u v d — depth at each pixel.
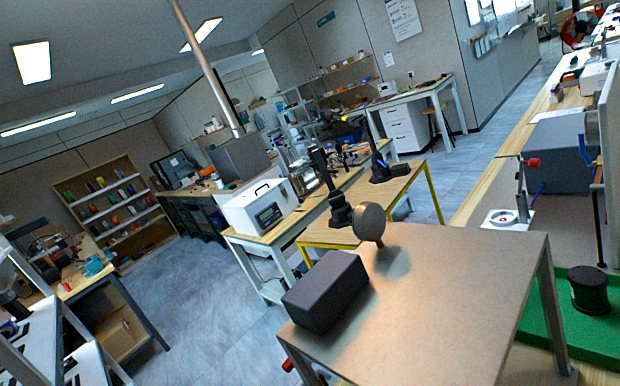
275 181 2.178
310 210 2.068
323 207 2.165
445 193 3.109
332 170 2.190
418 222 2.832
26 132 6.074
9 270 3.065
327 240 1.651
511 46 5.298
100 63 4.119
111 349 2.372
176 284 3.751
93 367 1.354
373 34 4.571
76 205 4.676
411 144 4.361
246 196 2.127
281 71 6.291
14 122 4.194
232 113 3.221
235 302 2.857
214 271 3.653
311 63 5.657
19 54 2.917
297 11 5.265
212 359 2.274
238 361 2.149
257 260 3.462
